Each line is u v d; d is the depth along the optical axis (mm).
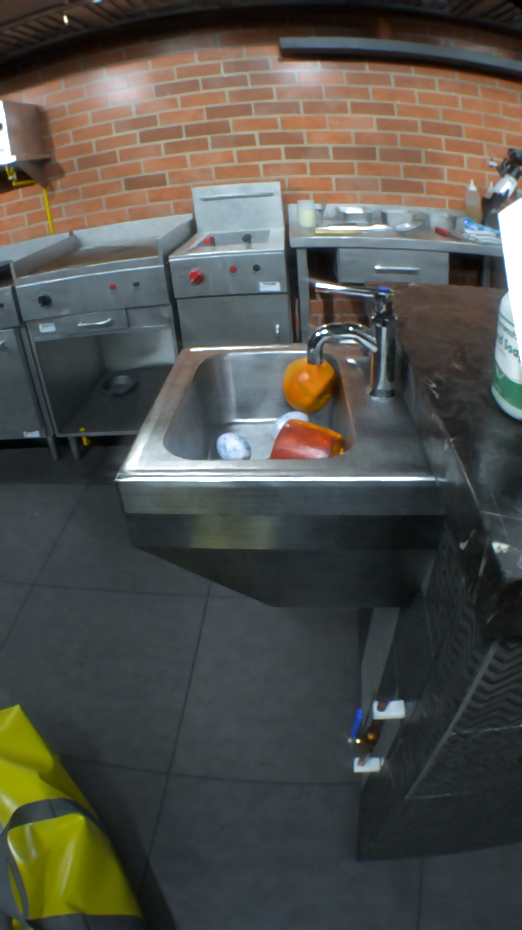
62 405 2267
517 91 1477
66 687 1343
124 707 1272
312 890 797
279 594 673
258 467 544
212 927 755
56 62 1839
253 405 867
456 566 460
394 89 1677
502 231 273
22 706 1296
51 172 2221
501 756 458
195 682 1316
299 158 2002
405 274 1683
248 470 540
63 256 2145
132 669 1376
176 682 1323
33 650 1465
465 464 370
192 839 945
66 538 1895
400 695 670
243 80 1808
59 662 1419
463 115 1657
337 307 2407
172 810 1012
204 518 573
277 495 535
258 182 2034
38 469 2338
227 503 553
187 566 641
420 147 1824
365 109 1779
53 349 2160
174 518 581
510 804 555
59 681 1362
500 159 1736
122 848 937
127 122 2019
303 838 908
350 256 1694
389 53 1484
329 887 795
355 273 1728
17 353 2010
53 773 873
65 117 2031
